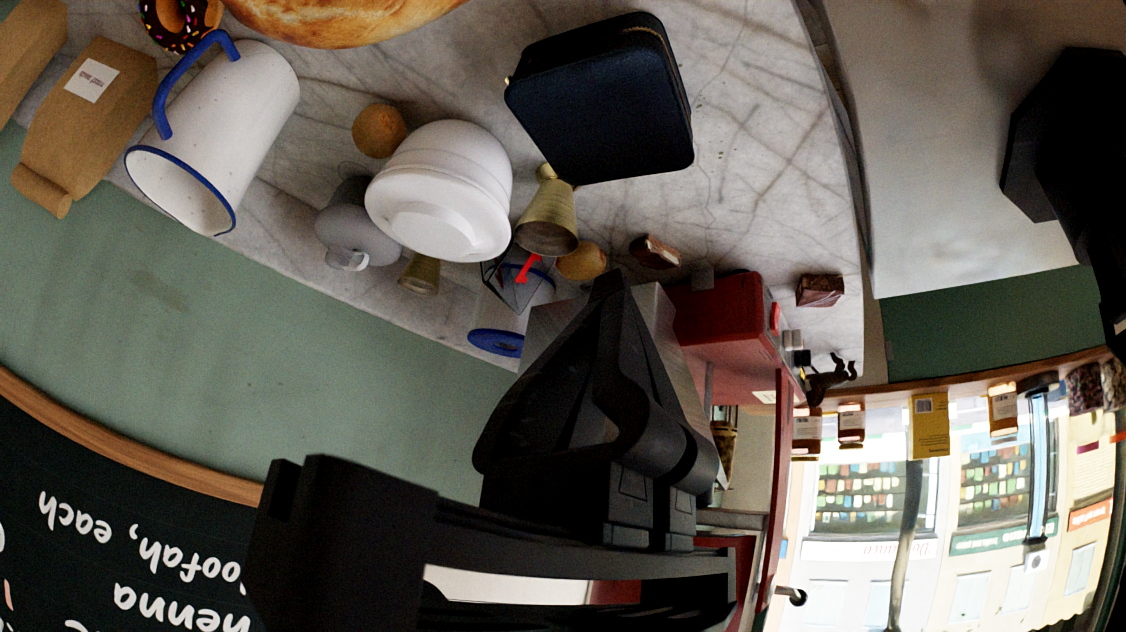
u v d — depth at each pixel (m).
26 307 0.133
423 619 0.053
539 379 0.111
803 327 0.554
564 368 0.117
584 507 0.072
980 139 0.150
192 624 0.215
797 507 9.301
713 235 0.389
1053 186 0.110
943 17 0.096
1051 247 0.182
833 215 0.312
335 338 0.470
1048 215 0.150
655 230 0.401
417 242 0.296
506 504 0.085
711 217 0.362
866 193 0.263
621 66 0.180
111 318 0.240
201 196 0.246
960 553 5.167
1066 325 0.361
